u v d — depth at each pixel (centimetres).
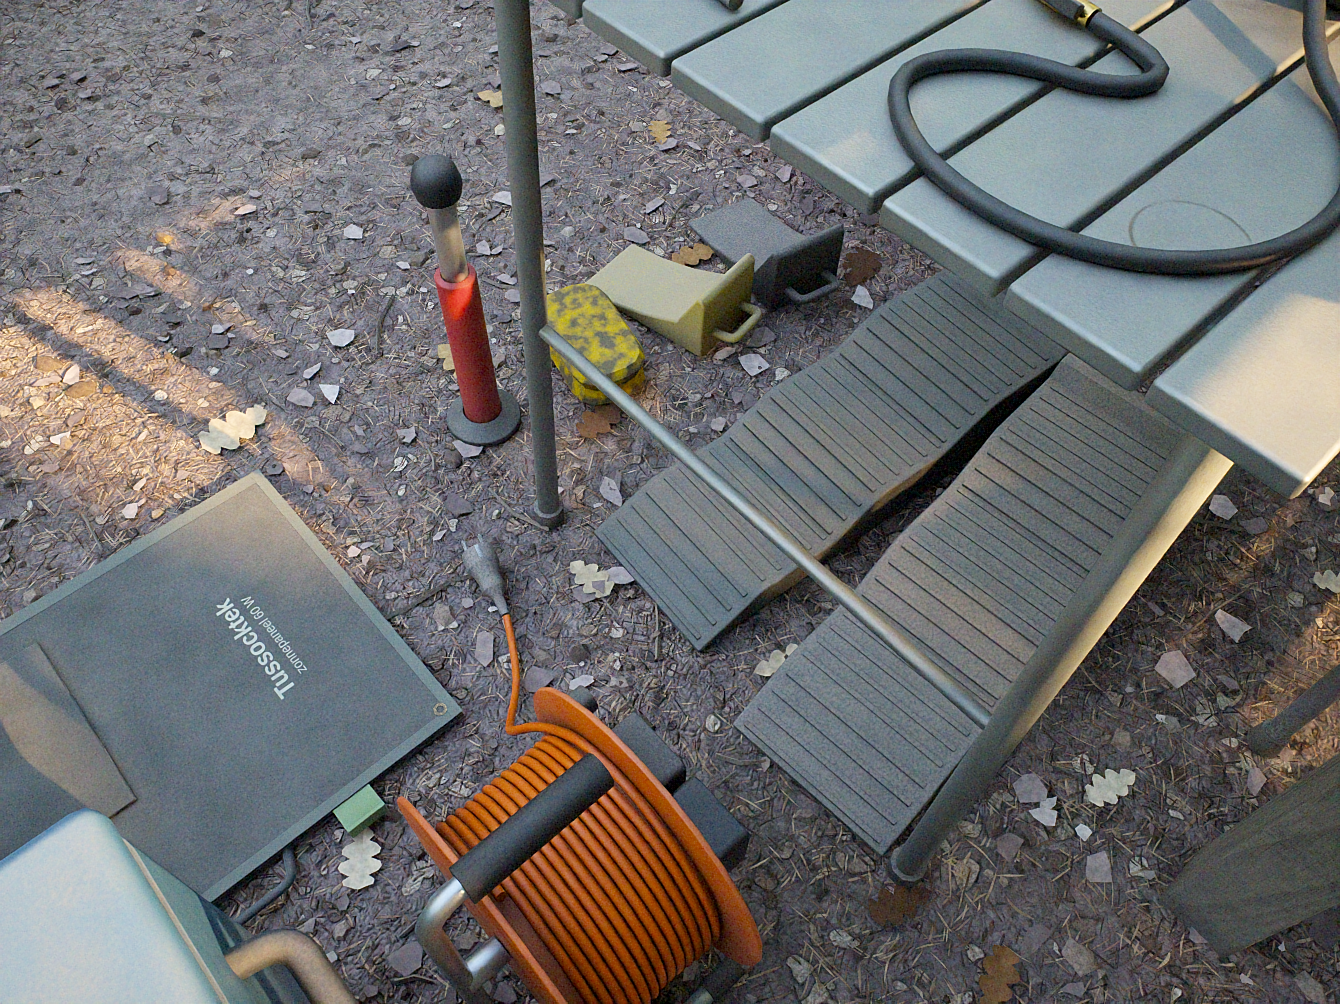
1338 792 72.4
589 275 143.0
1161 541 52.6
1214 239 44.9
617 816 74.0
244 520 117.4
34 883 57.0
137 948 55.2
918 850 91.0
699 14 54.0
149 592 112.0
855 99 50.1
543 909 70.5
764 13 55.0
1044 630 105.0
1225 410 39.4
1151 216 45.6
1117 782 103.5
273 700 105.2
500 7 71.1
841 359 125.7
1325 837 75.9
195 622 110.0
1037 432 115.9
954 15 54.7
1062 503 111.7
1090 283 43.2
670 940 74.1
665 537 115.7
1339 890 77.9
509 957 77.6
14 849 96.0
